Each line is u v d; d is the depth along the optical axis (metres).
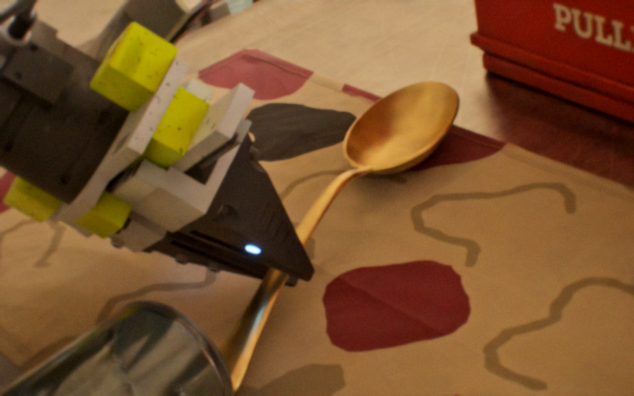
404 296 0.568
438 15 0.811
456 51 0.764
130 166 0.521
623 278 0.553
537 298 0.551
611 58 0.650
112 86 0.498
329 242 0.613
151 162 0.502
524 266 0.572
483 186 0.633
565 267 0.566
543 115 0.684
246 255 0.552
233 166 0.517
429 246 0.597
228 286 0.597
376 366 0.531
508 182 0.633
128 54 0.486
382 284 0.578
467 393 0.508
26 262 0.643
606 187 0.615
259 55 0.802
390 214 0.625
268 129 0.719
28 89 0.500
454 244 0.595
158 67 0.490
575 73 0.671
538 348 0.523
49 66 0.505
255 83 0.770
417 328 0.547
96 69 0.529
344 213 0.633
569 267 0.566
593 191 0.614
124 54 0.485
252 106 0.745
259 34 0.829
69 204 0.539
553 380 0.506
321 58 0.786
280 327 0.564
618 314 0.533
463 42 0.773
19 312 0.606
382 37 0.797
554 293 0.552
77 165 0.519
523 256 0.578
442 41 0.779
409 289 0.572
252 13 0.838
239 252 0.551
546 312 0.542
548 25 0.676
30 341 0.585
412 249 0.598
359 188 0.650
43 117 0.512
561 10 0.663
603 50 0.652
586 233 0.585
